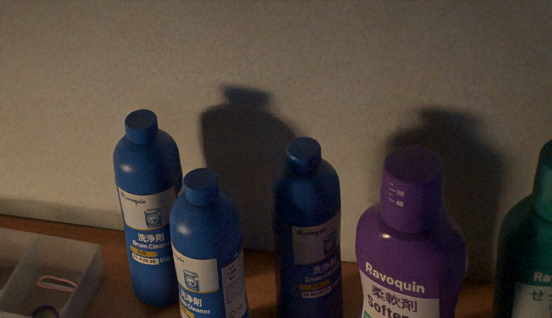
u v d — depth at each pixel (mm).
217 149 1280
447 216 1068
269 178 1284
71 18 1227
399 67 1150
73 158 1349
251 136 1255
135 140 1182
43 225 1415
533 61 1104
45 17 1236
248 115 1239
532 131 1152
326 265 1184
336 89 1187
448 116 1169
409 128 1191
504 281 1115
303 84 1195
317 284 1194
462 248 1061
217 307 1167
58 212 1410
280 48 1176
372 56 1151
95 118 1302
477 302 1261
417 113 1177
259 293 1301
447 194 1229
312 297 1203
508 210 1219
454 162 1201
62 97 1297
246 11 1161
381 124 1198
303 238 1154
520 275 1095
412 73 1150
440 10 1099
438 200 1037
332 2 1127
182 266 1145
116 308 1305
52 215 1416
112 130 1306
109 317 1296
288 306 1222
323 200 1132
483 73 1128
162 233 1236
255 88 1215
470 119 1164
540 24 1079
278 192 1141
